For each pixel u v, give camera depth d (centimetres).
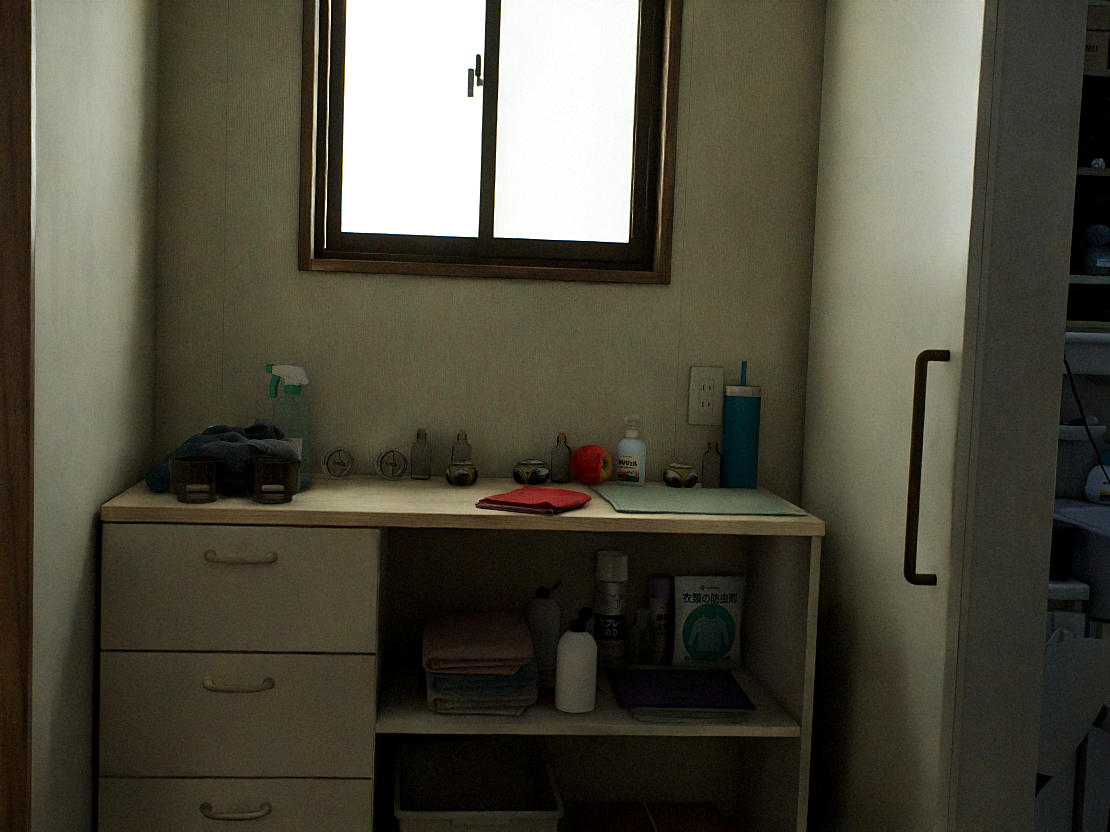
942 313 209.4
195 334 274.4
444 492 256.5
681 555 284.5
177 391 275.1
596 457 271.8
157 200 271.1
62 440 205.7
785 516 241.8
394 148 285.5
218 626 230.0
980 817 212.1
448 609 281.3
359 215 286.0
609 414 282.9
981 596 209.2
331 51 281.9
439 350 278.8
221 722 231.4
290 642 231.2
